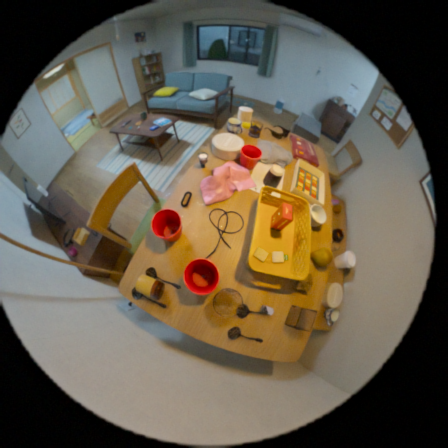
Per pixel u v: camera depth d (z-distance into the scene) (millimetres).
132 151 1766
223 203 601
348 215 946
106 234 582
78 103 2393
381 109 371
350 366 238
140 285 399
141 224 837
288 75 1728
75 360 142
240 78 2263
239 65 1959
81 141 2091
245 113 813
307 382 342
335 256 784
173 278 474
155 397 180
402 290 200
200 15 827
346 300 621
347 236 889
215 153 703
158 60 2009
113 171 1609
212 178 560
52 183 1043
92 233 815
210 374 410
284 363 640
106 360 234
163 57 2073
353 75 801
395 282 275
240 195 619
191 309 431
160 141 1592
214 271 432
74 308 361
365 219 707
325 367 399
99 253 822
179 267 491
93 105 1663
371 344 217
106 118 2160
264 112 2391
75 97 2129
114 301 702
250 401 239
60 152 1526
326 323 593
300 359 660
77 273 662
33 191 560
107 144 1909
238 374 453
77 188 1518
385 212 496
